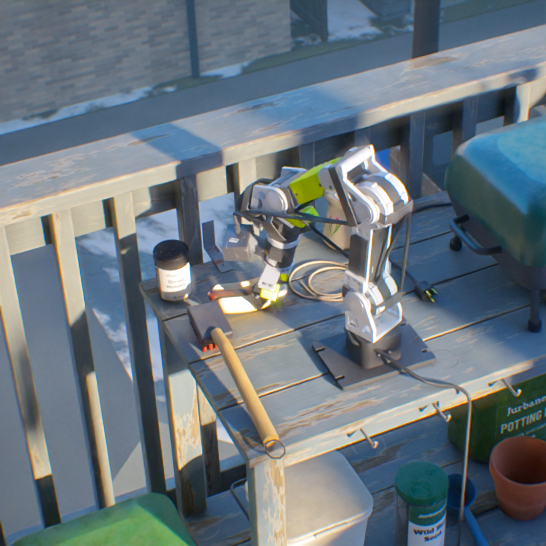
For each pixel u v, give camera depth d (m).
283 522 2.288
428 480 2.623
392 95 2.561
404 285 2.461
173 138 2.459
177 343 2.349
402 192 2.090
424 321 2.377
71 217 2.446
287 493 2.592
